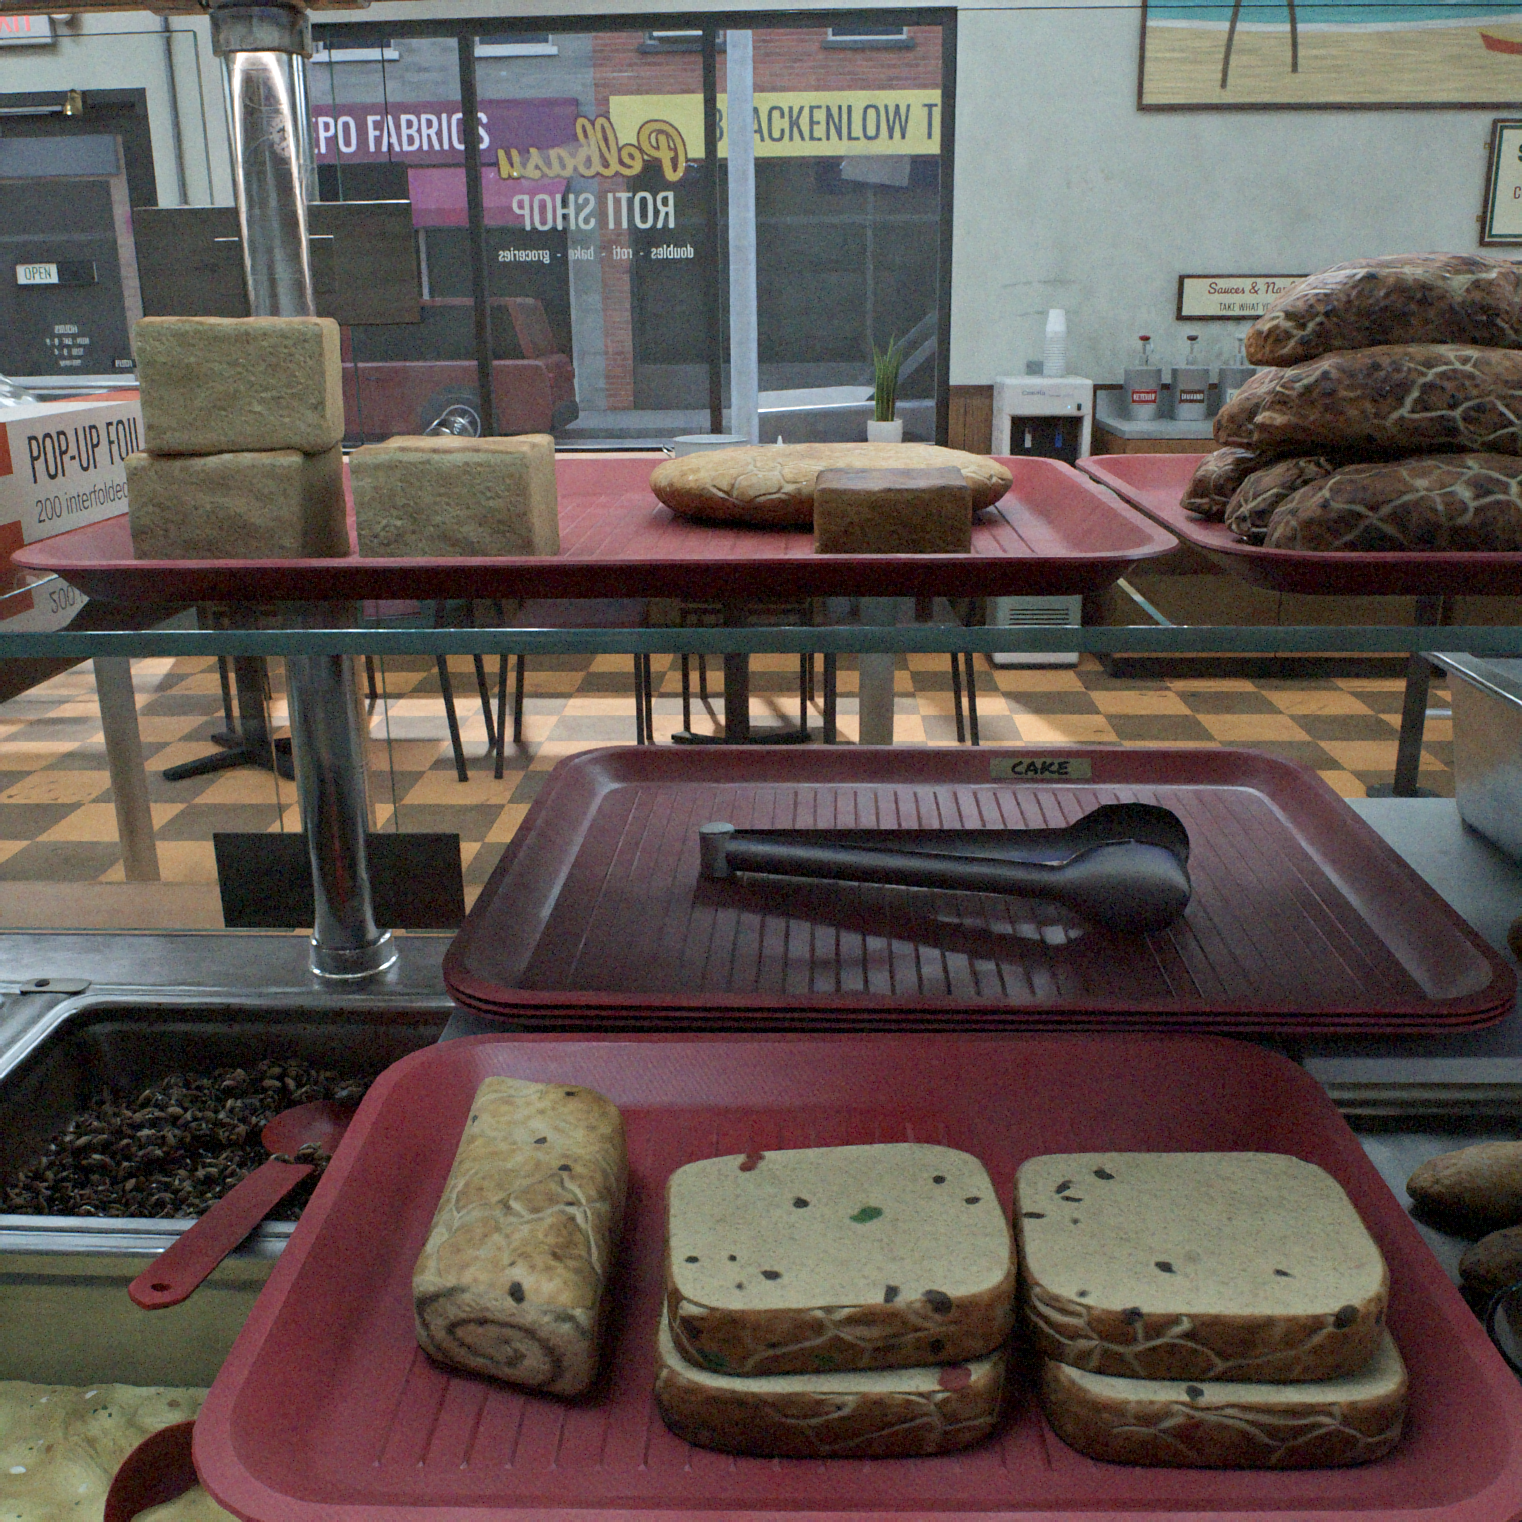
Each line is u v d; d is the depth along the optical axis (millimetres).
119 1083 985
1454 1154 847
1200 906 720
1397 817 871
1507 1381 389
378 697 5262
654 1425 404
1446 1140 909
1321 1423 378
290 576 550
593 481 855
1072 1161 451
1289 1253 402
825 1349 389
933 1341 390
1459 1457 376
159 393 570
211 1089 937
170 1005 977
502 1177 454
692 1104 565
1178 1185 436
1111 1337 385
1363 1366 390
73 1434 700
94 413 725
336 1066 978
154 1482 662
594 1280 418
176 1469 667
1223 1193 432
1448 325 595
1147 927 687
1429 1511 348
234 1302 721
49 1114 925
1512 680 770
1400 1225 457
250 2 829
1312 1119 519
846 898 736
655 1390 405
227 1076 954
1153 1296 388
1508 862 799
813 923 706
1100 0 5162
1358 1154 495
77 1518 651
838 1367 391
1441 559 517
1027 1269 402
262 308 882
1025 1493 378
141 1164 870
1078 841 746
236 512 586
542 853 772
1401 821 864
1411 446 580
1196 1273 396
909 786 901
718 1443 392
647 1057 575
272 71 843
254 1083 952
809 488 683
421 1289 418
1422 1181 837
